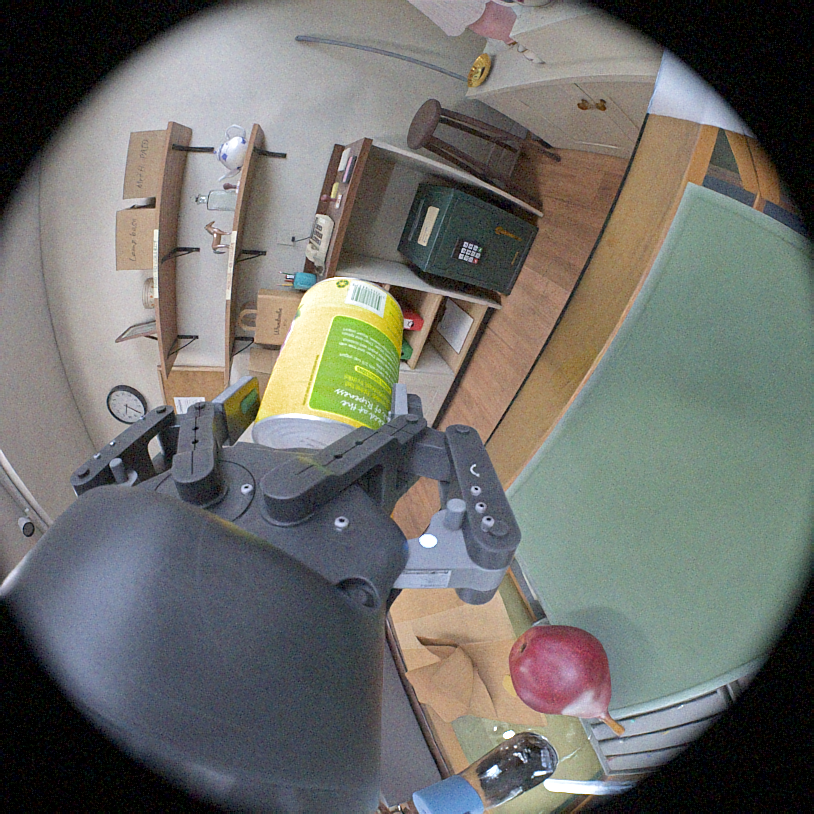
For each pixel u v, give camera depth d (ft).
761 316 0.255
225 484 0.242
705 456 0.362
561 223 3.687
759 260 0.237
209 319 4.666
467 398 5.862
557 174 3.568
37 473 2.804
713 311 0.340
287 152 3.367
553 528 0.669
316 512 0.231
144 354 4.502
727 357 0.324
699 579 0.324
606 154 2.714
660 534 0.420
